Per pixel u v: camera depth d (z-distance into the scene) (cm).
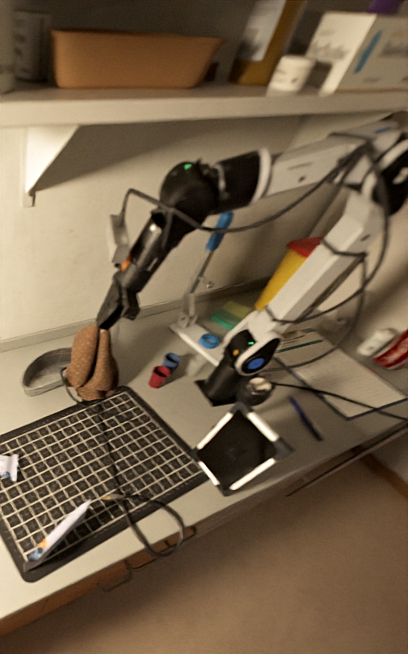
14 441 63.1
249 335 61.9
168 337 85.6
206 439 58.1
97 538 52.5
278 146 69.2
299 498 163.1
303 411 70.7
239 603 133.0
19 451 61.7
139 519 54.8
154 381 72.1
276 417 70.5
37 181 55.2
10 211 57.1
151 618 128.2
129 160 58.8
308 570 142.2
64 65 34.9
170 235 43.4
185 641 124.1
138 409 69.5
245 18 49.6
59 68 35.2
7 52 31.1
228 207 41.4
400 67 47.9
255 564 142.7
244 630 127.3
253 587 136.9
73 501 56.2
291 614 131.5
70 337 83.6
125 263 49.3
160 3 44.4
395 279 81.7
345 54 44.0
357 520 157.5
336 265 47.6
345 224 45.6
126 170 59.9
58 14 41.3
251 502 109.6
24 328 79.2
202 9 46.7
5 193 54.6
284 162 38.1
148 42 35.4
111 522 54.2
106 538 52.6
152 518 55.3
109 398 71.1
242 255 91.4
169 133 58.0
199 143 61.7
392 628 130.2
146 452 63.0
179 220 41.7
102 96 35.1
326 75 46.3
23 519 53.8
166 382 75.4
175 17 46.2
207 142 62.2
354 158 36.7
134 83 38.5
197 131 59.8
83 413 68.1
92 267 73.5
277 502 161.2
